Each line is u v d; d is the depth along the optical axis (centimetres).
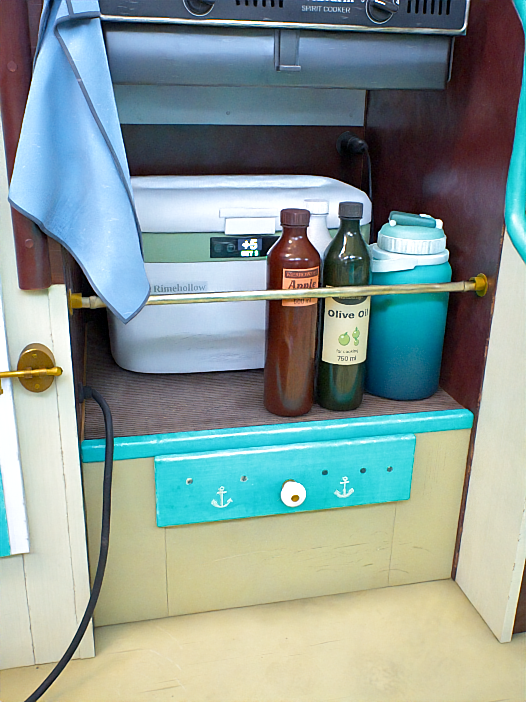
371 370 105.0
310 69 88.6
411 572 108.9
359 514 102.8
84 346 123.9
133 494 93.6
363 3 85.3
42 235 72.8
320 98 132.0
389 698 88.9
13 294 75.6
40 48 65.6
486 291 95.7
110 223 71.2
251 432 94.0
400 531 105.6
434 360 103.4
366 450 96.7
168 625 100.3
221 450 93.0
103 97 67.0
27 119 66.4
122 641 97.3
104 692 89.1
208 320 108.6
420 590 108.4
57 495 85.0
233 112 129.4
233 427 95.6
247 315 109.6
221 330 109.7
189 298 87.7
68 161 70.5
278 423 97.0
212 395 105.1
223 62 86.1
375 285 93.3
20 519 83.0
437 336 102.2
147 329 108.0
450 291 95.6
